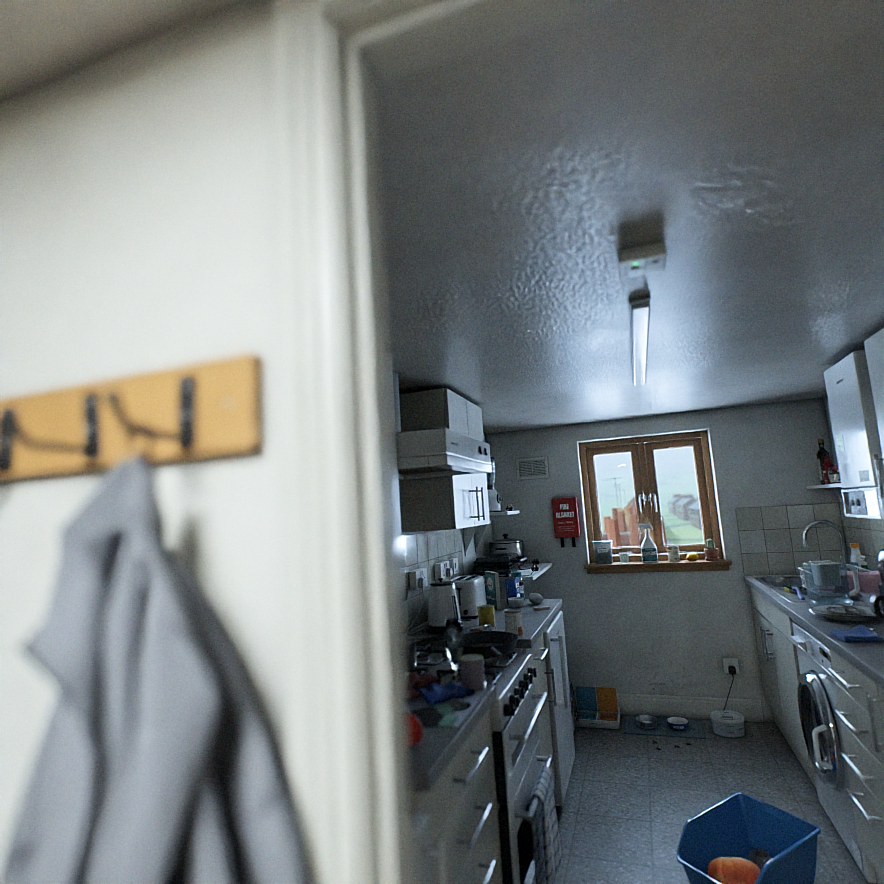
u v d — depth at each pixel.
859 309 1.854
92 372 0.642
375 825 0.494
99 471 0.622
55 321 0.671
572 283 1.482
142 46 0.671
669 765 3.019
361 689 0.495
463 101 0.799
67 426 0.621
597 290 1.542
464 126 0.851
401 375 2.343
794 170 1.024
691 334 2.017
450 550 3.247
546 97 0.801
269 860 0.452
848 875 2.077
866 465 2.273
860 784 1.935
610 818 2.550
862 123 0.903
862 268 1.506
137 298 0.630
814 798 2.607
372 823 0.489
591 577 3.955
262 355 0.564
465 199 1.050
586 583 3.962
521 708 1.988
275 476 0.544
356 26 0.593
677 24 0.692
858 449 2.336
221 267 0.594
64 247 0.680
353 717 0.488
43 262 0.690
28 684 0.624
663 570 3.794
